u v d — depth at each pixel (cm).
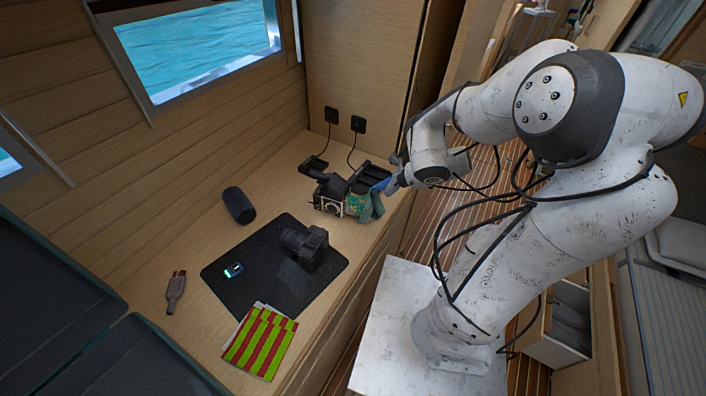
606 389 99.6
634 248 131.2
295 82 126.7
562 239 30.5
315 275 85.6
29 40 47.8
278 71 113.5
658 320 105.4
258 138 116.7
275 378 65.9
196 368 56.9
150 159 76.2
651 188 24.7
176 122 80.1
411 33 91.6
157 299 78.2
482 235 51.4
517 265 36.3
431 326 62.9
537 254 33.6
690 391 88.0
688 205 137.9
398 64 100.6
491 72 435.3
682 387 88.9
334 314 77.6
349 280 83.4
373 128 125.4
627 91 23.3
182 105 79.9
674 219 130.7
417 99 116.2
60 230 62.1
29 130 51.9
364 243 95.6
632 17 185.7
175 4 64.8
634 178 24.6
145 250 84.4
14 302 53.0
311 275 85.5
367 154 133.4
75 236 65.4
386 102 113.3
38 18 47.9
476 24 88.3
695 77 26.8
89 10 52.5
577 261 31.2
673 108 24.7
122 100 64.9
